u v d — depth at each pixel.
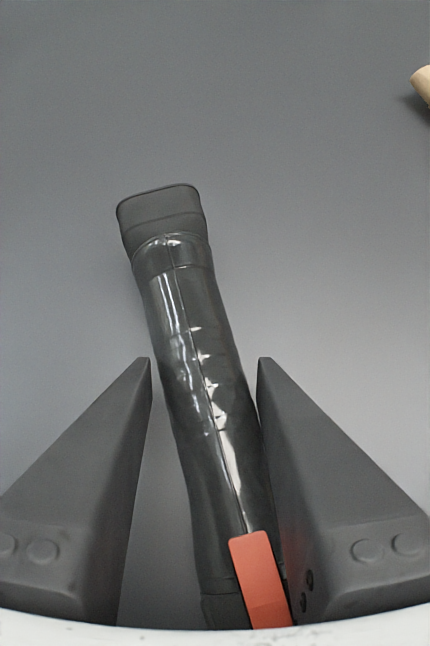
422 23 0.239
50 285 0.161
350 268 0.157
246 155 0.183
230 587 0.087
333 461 0.072
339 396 0.138
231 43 0.224
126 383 0.106
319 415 0.089
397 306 0.150
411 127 0.189
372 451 0.130
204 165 0.182
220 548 0.093
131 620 0.110
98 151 0.189
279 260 0.160
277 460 0.088
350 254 0.160
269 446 0.100
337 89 0.202
